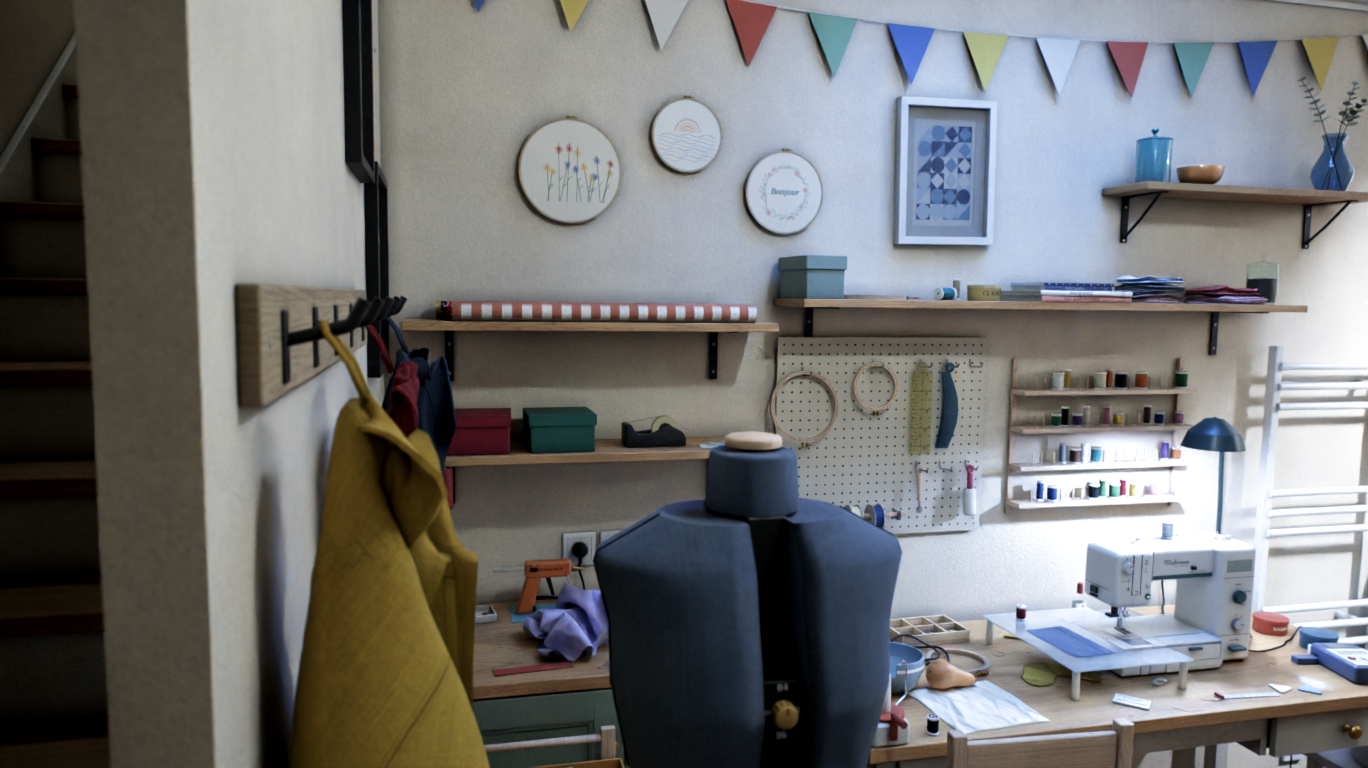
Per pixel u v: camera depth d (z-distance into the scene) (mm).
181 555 586
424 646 776
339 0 1359
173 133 562
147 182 561
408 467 776
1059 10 2553
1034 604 2720
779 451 971
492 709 1838
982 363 2510
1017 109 2552
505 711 1844
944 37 2481
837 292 2267
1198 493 2820
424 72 2180
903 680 2106
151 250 565
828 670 911
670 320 2170
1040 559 2710
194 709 597
